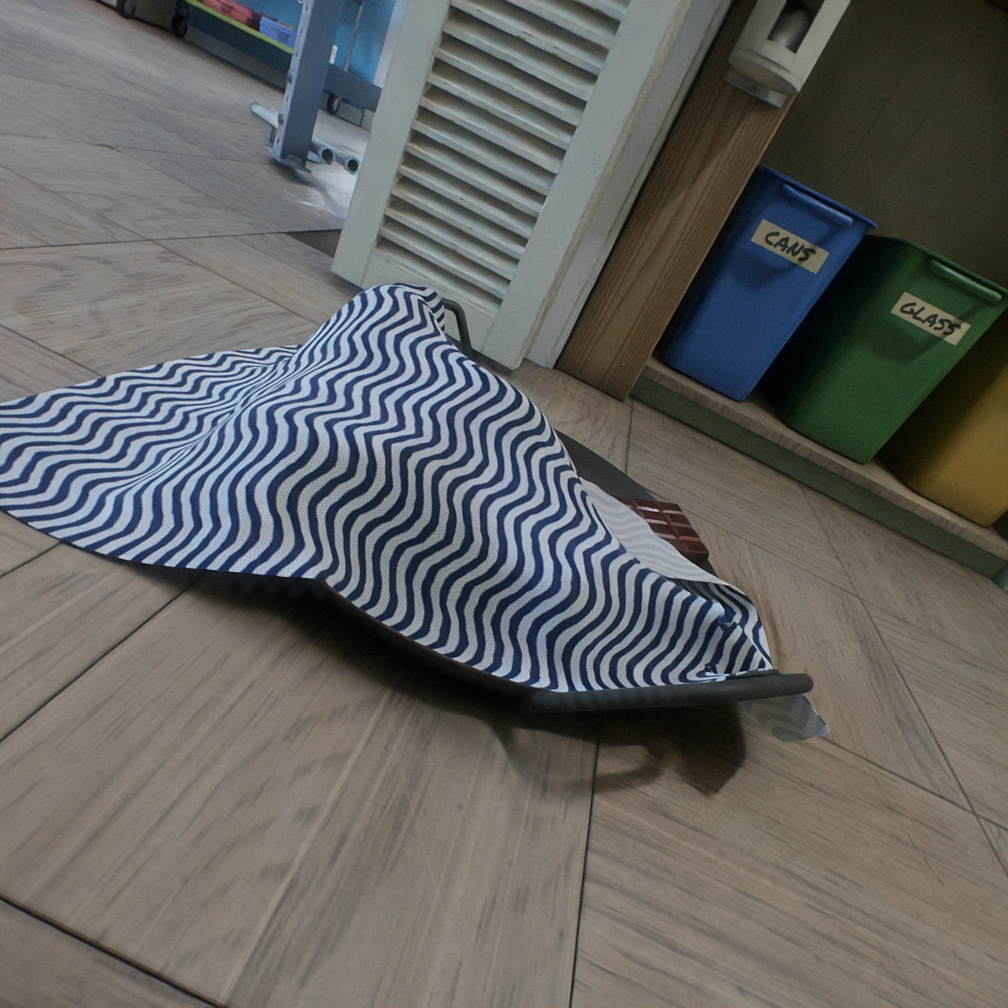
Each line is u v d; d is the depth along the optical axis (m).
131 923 0.212
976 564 1.067
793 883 0.347
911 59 1.204
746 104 0.813
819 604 0.677
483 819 0.300
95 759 0.250
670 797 0.361
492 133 0.760
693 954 0.288
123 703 0.274
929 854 0.414
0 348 0.446
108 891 0.217
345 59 3.238
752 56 0.721
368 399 0.423
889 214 1.316
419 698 0.345
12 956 0.193
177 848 0.237
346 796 0.281
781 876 0.347
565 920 0.276
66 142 0.920
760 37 0.713
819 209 0.890
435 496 0.391
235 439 0.374
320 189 1.436
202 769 0.265
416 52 0.749
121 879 0.221
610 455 0.785
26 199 0.685
